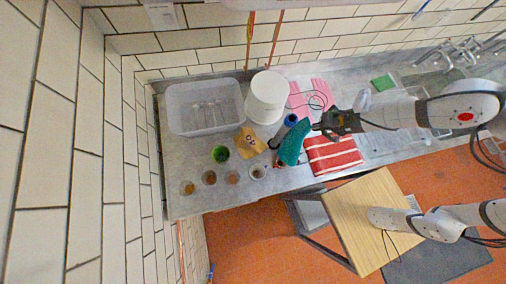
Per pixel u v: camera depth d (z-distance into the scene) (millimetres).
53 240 291
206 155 814
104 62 539
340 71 1082
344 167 865
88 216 368
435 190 1876
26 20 321
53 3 391
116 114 546
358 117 390
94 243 369
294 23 706
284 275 1460
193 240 1107
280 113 874
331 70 1071
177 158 794
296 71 993
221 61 804
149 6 498
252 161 830
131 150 591
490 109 269
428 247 1665
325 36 814
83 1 476
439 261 1634
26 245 253
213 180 772
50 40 363
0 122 252
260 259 1478
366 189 888
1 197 237
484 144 2157
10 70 279
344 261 864
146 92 830
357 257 778
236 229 1533
